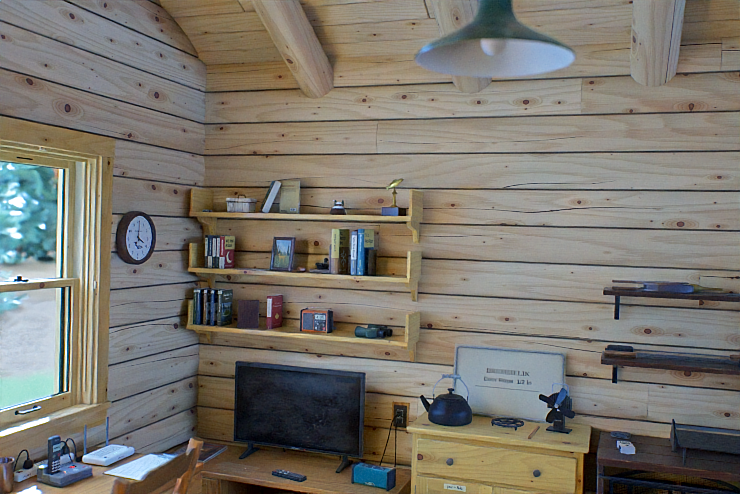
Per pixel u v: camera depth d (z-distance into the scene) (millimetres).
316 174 3943
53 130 3021
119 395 3534
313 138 3947
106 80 3360
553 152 3565
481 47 1881
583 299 3509
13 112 2870
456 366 3666
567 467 3134
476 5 3224
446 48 1848
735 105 3289
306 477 3547
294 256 3999
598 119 3480
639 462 2993
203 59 4127
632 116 3435
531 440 3189
